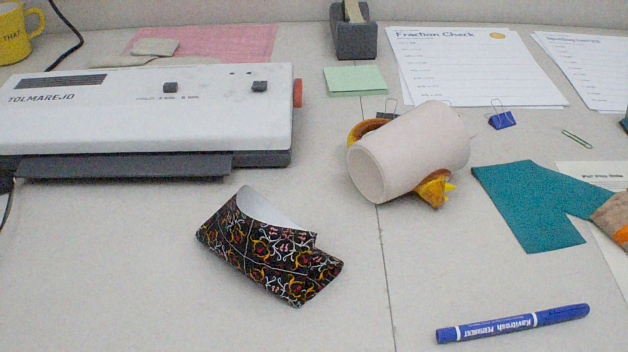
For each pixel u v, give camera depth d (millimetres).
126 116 651
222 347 465
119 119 650
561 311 468
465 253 551
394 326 481
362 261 546
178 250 560
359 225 587
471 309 493
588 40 973
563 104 780
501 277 523
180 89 683
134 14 1024
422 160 586
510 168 654
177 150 649
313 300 507
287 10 1025
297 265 492
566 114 763
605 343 452
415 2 1015
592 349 448
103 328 479
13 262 543
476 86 823
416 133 590
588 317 477
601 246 549
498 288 512
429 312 492
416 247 559
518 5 1014
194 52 934
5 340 462
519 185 628
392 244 564
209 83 693
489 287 513
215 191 636
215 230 536
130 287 520
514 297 502
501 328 463
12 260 546
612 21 1024
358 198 623
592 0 1002
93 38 1007
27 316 487
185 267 541
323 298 509
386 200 593
